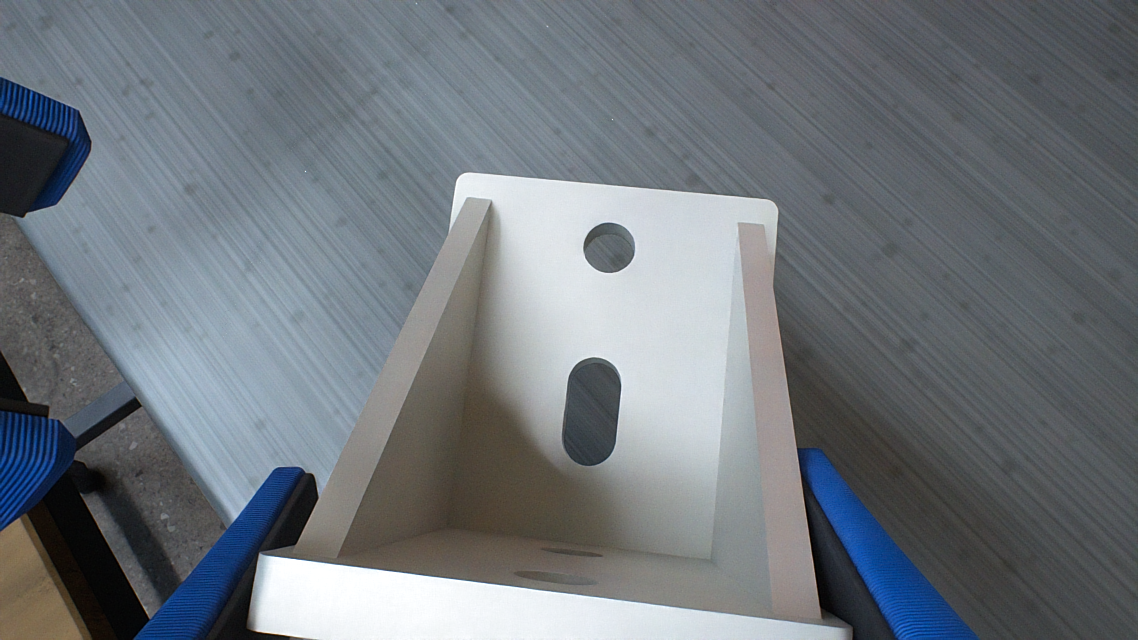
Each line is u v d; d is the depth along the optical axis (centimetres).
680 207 13.2
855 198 17.6
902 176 17.7
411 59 19.2
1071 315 16.6
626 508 12.4
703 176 17.9
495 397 12.8
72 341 113.9
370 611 7.0
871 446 15.9
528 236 13.2
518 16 19.5
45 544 25.2
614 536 12.3
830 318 16.7
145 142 18.7
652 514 12.3
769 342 10.5
